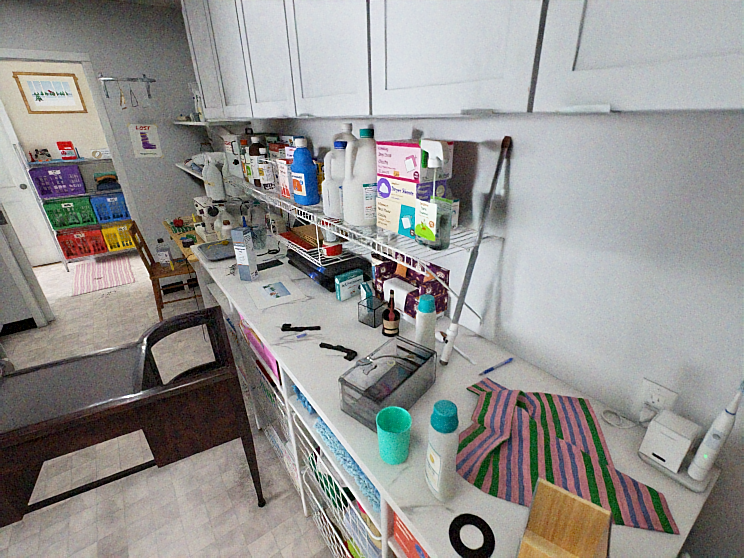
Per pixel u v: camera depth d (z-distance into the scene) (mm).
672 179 681
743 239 625
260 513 1611
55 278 4055
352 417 885
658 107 414
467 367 1050
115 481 1767
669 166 680
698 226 669
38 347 2826
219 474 1791
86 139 4221
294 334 1226
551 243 912
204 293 2612
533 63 514
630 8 415
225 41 1482
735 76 360
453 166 1101
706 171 640
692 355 731
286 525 1561
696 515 657
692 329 720
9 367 1345
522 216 957
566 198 851
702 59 375
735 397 627
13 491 1172
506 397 874
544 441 778
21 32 2505
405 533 794
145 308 3372
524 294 1018
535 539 595
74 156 4010
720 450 664
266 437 1991
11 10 2447
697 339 717
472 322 1216
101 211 4505
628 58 429
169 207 3400
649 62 415
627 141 723
